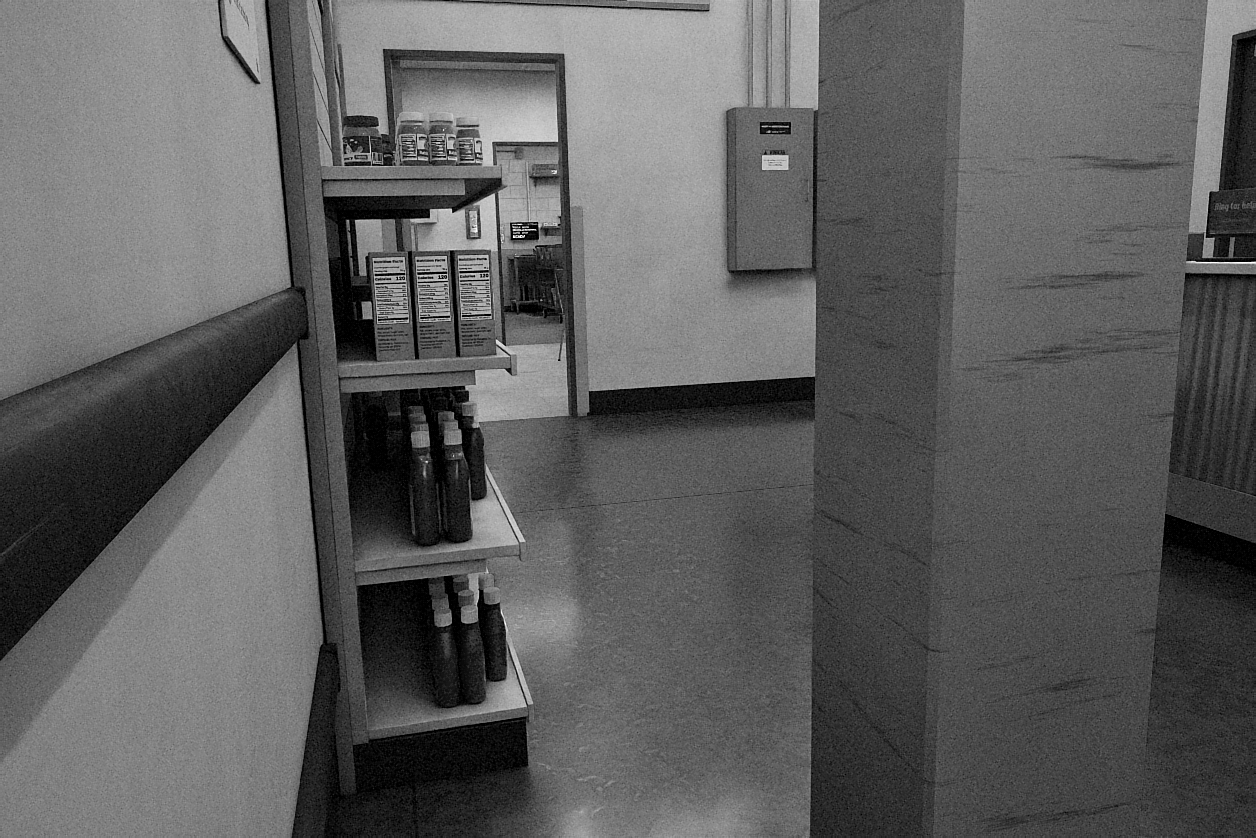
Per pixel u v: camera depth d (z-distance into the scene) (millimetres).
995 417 658
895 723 739
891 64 676
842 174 758
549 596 2760
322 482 1662
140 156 621
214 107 935
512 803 1734
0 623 289
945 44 612
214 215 889
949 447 653
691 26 5463
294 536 1362
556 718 2043
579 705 2098
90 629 454
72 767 417
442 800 1749
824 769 874
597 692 2157
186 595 659
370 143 1742
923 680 694
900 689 728
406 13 5060
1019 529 680
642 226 5594
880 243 709
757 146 5529
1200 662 2227
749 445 4747
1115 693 730
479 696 1851
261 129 1327
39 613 327
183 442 558
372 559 1714
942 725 693
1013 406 660
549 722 2027
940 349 644
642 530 3376
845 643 814
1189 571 2825
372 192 1610
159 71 698
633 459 4504
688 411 5761
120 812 479
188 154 785
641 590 2789
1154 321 679
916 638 700
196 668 674
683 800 1729
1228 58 5467
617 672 2256
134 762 509
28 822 366
